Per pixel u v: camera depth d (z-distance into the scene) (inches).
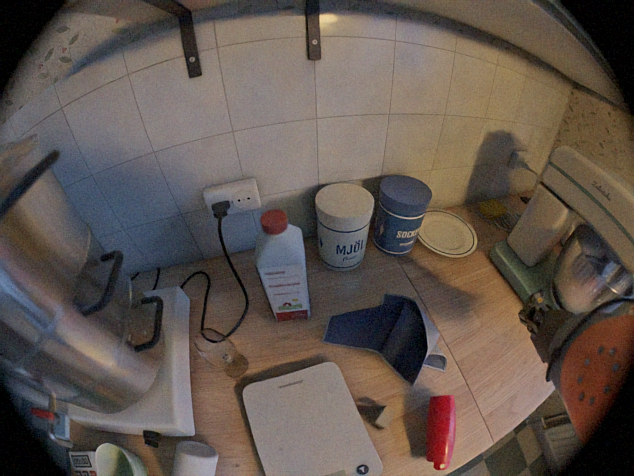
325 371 14.24
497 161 23.28
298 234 13.61
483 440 9.73
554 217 13.71
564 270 12.61
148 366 10.61
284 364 15.30
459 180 23.93
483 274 19.57
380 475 9.47
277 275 13.29
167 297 15.99
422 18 11.57
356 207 17.05
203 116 13.50
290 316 17.13
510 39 10.99
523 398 10.99
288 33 11.11
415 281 19.70
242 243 22.31
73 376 6.02
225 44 10.66
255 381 14.39
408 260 21.39
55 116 8.90
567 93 17.04
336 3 10.39
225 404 13.10
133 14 5.47
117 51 8.39
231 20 9.66
